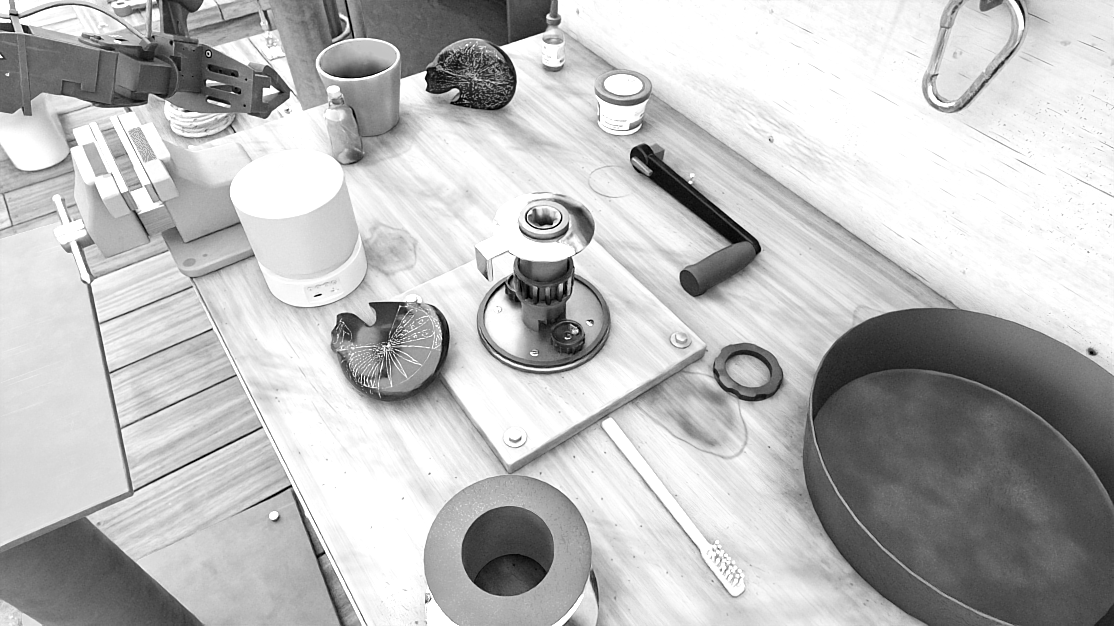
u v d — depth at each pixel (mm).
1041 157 637
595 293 740
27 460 656
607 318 717
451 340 710
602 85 956
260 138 966
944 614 513
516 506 489
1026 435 665
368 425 666
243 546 1492
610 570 578
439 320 683
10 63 549
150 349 1854
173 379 1791
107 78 595
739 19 857
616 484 629
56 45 561
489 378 679
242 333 737
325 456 643
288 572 1457
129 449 1656
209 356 1842
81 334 756
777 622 553
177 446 1664
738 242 823
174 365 1821
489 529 507
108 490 637
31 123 2238
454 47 962
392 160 938
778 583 573
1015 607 559
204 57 683
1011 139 652
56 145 2345
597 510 612
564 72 1093
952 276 766
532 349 694
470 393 668
